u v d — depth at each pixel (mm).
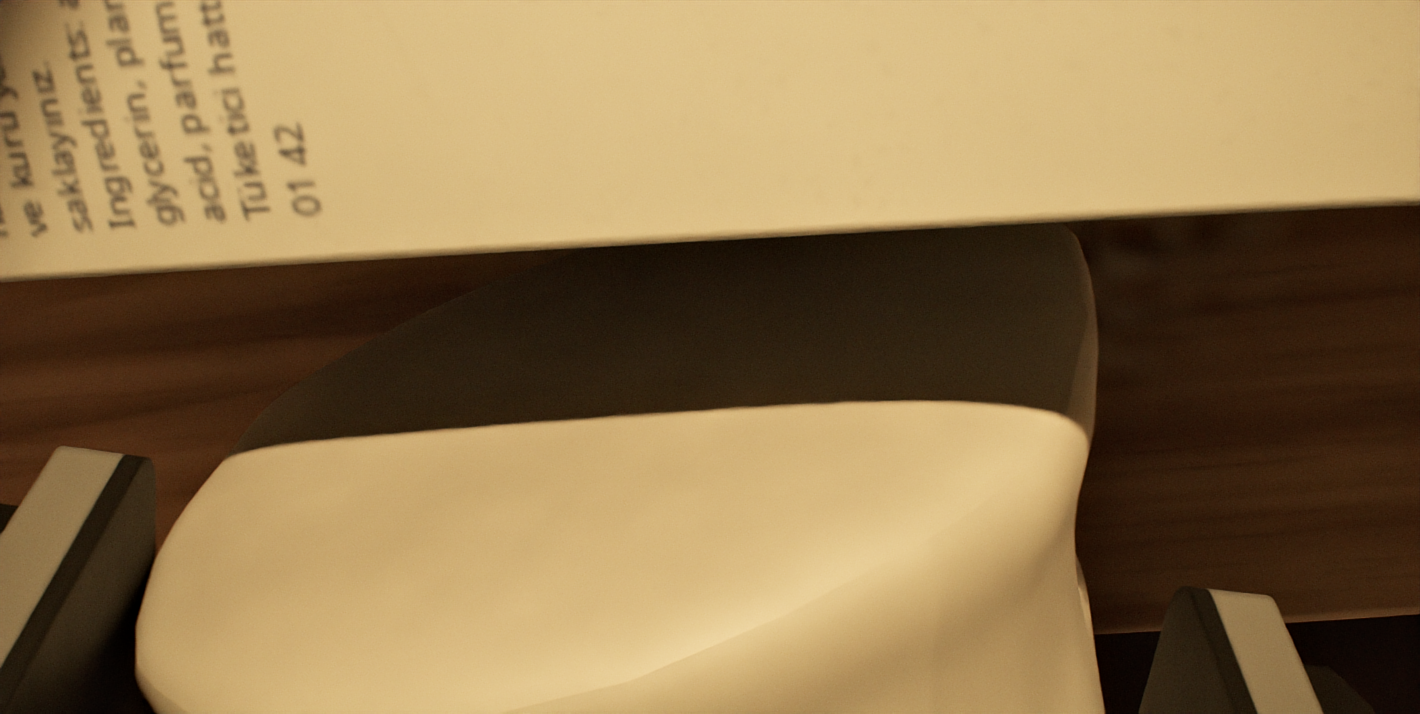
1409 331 174
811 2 114
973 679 136
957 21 112
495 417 154
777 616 124
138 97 130
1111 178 114
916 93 115
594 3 118
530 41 120
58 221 135
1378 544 182
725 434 142
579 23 119
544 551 133
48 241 136
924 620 129
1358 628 247
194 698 134
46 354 218
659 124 120
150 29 127
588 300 171
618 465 141
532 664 124
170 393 214
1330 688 147
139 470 147
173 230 133
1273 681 140
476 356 166
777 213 121
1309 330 176
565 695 123
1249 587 187
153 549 155
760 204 121
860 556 126
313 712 128
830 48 115
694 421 145
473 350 168
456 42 122
